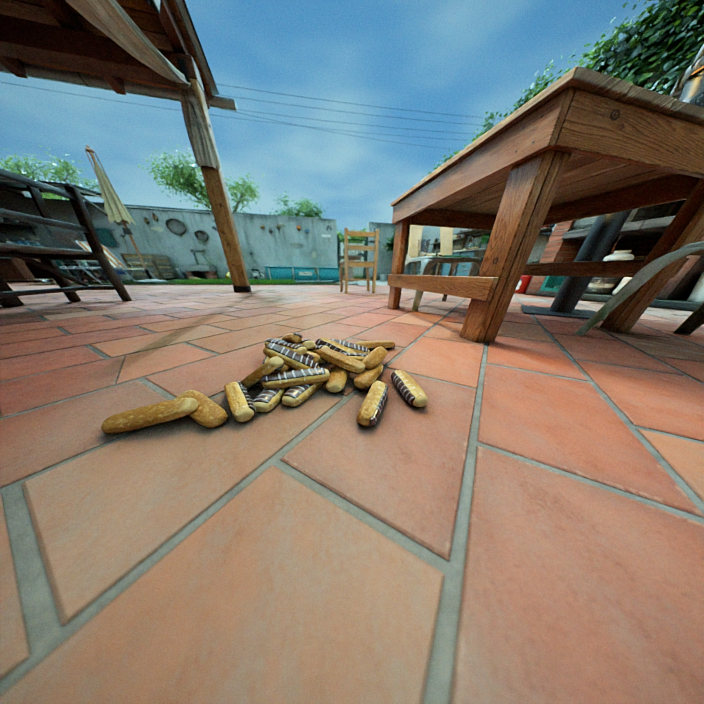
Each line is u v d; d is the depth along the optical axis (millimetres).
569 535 206
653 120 506
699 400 435
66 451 293
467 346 740
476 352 684
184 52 1584
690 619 157
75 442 308
